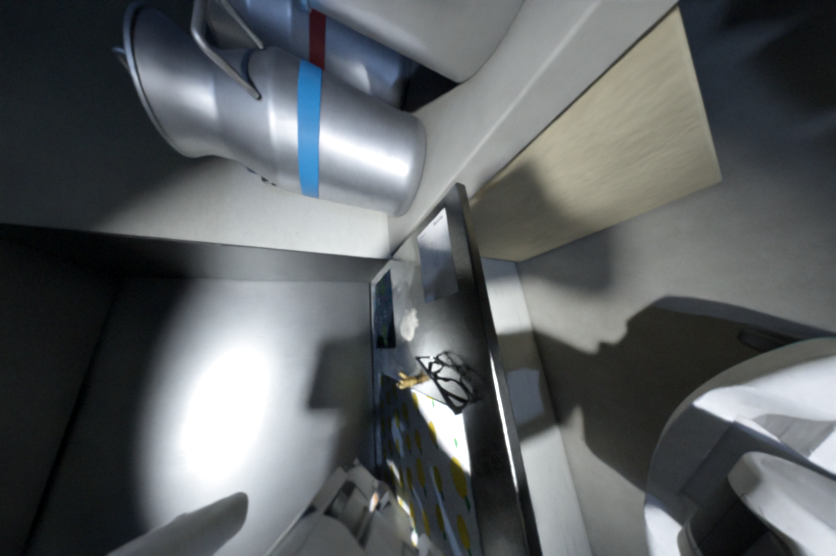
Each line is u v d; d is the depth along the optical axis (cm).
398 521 6.4
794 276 43.7
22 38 40.7
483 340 27.8
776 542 21.3
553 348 88.0
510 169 39.3
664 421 59.2
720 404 34.6
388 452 60.7
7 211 33.7
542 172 41.1
